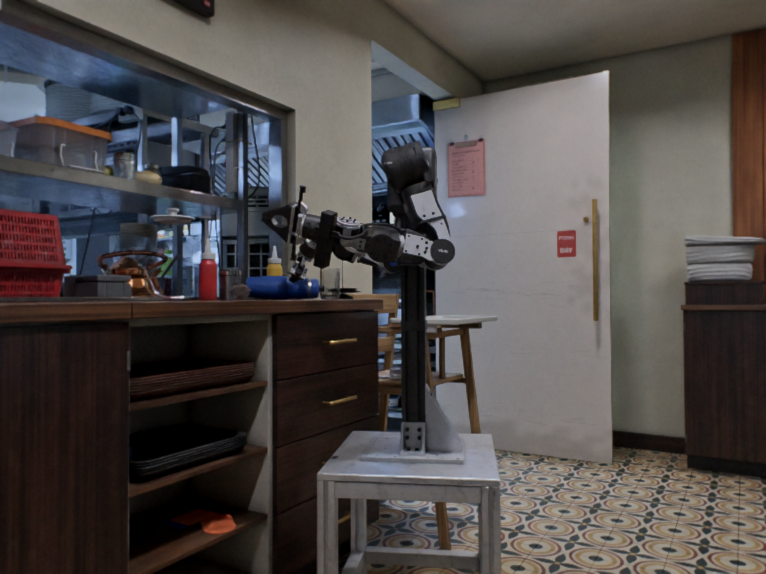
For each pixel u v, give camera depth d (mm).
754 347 2947
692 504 2597
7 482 1079
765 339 2926
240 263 2322
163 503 1767
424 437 1525
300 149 2347
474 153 3536
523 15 3074
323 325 1888
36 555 1122
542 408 3339
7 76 3996
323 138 2477
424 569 1984
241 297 1686
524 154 3402
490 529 1349
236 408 1752
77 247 6702
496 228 3478
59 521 1159
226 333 1774
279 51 2248
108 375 1249
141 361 1707
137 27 1722
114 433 1260
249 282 1909
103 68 1977
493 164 3490
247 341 1734
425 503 2612
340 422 1962
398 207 1527
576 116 3264
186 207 2215
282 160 2315
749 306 2947
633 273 3558
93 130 1851
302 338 1798
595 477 2979
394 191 1453
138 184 1920
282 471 1714
